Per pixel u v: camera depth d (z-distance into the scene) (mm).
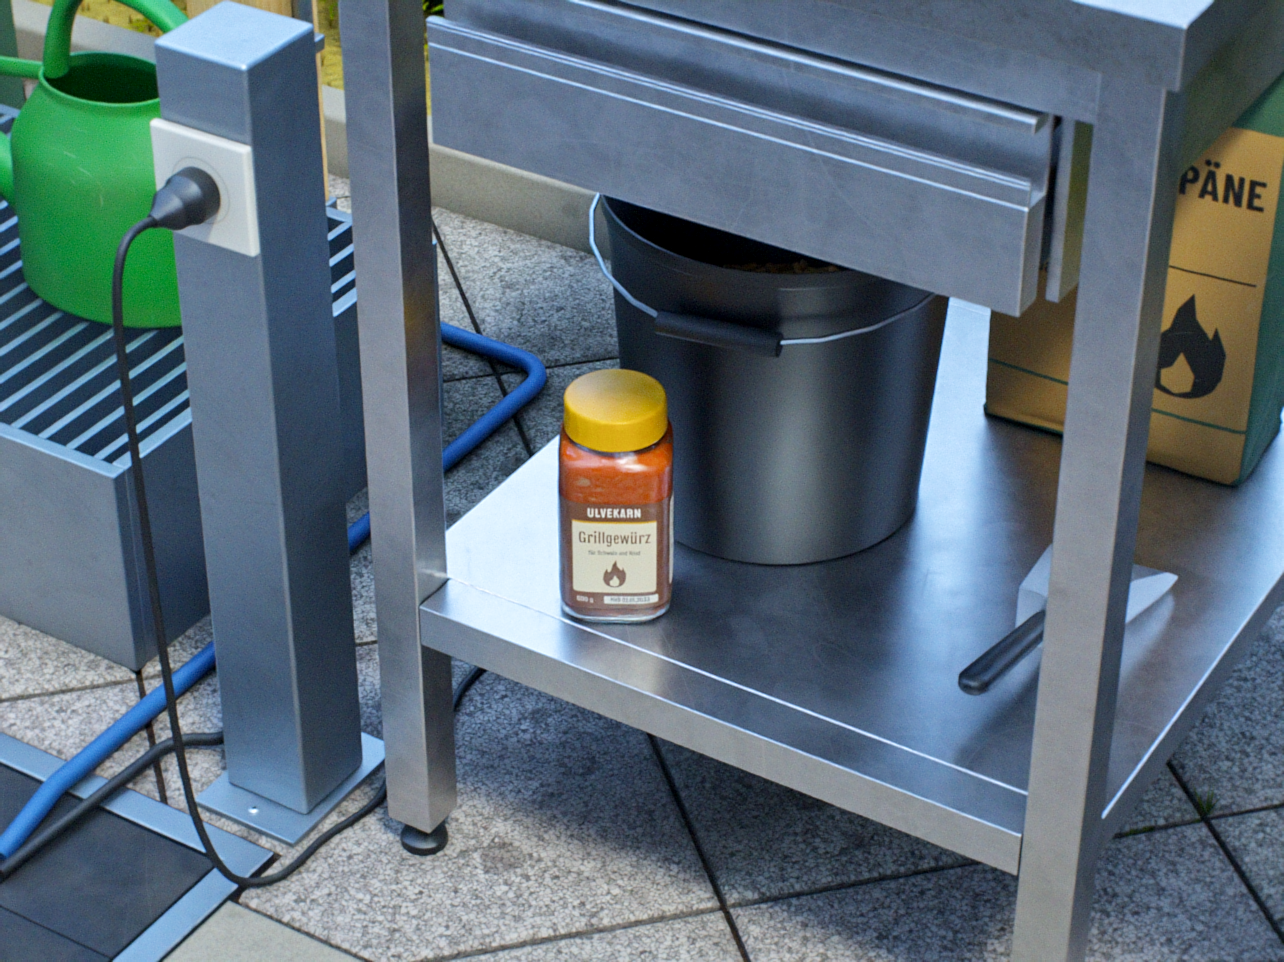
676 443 2119
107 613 2434
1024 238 1666
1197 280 2160
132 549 2393
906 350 2073
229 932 2188
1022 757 1969
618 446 2010
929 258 1709
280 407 2082
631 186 1804
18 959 2164
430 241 1976
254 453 2108
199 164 1977
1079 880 1904
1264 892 2227
